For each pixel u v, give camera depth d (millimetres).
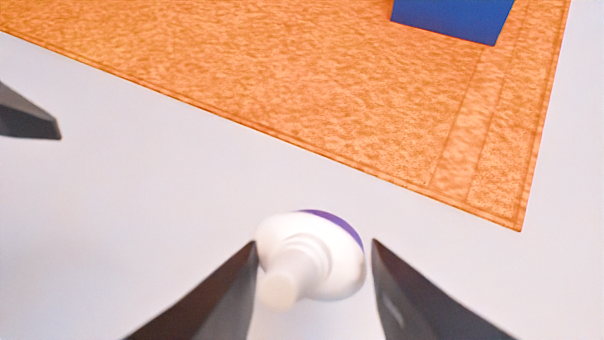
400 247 300
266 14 483
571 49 437
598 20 468
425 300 86
